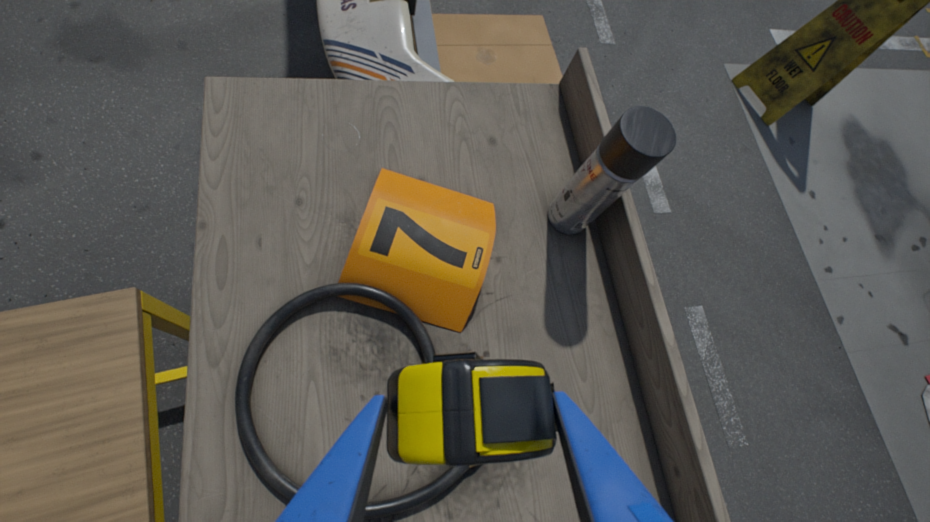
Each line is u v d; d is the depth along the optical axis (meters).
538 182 0.678
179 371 1.104
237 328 0.523
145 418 0.541
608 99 1.888
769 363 1.584
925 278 1.869
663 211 1.732
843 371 1.631
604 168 0.504
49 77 1.450
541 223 0.653
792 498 1.425
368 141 0.647
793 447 1.488
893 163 2.088
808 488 1.447
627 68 1.976
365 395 0.524
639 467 0.555
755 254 1.745
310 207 0.594
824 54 1.784
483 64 1.819
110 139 1.416
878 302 1.775
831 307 1.722
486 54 1.841
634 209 0.595
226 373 0.505
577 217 0.601
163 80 1.524
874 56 2.365
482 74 1.799
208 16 1.652
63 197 1.326
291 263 0.563
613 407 0.576
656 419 0.562
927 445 1.587
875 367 1.662
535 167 0.687
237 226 0.566
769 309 1.666
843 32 1.720
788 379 1.576
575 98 0.704
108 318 0.565
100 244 1.299
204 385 0.496
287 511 0.132
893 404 1.620
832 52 1.763
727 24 2.223
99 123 1.428
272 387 0.508
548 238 0.647
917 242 1.935
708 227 1.748
